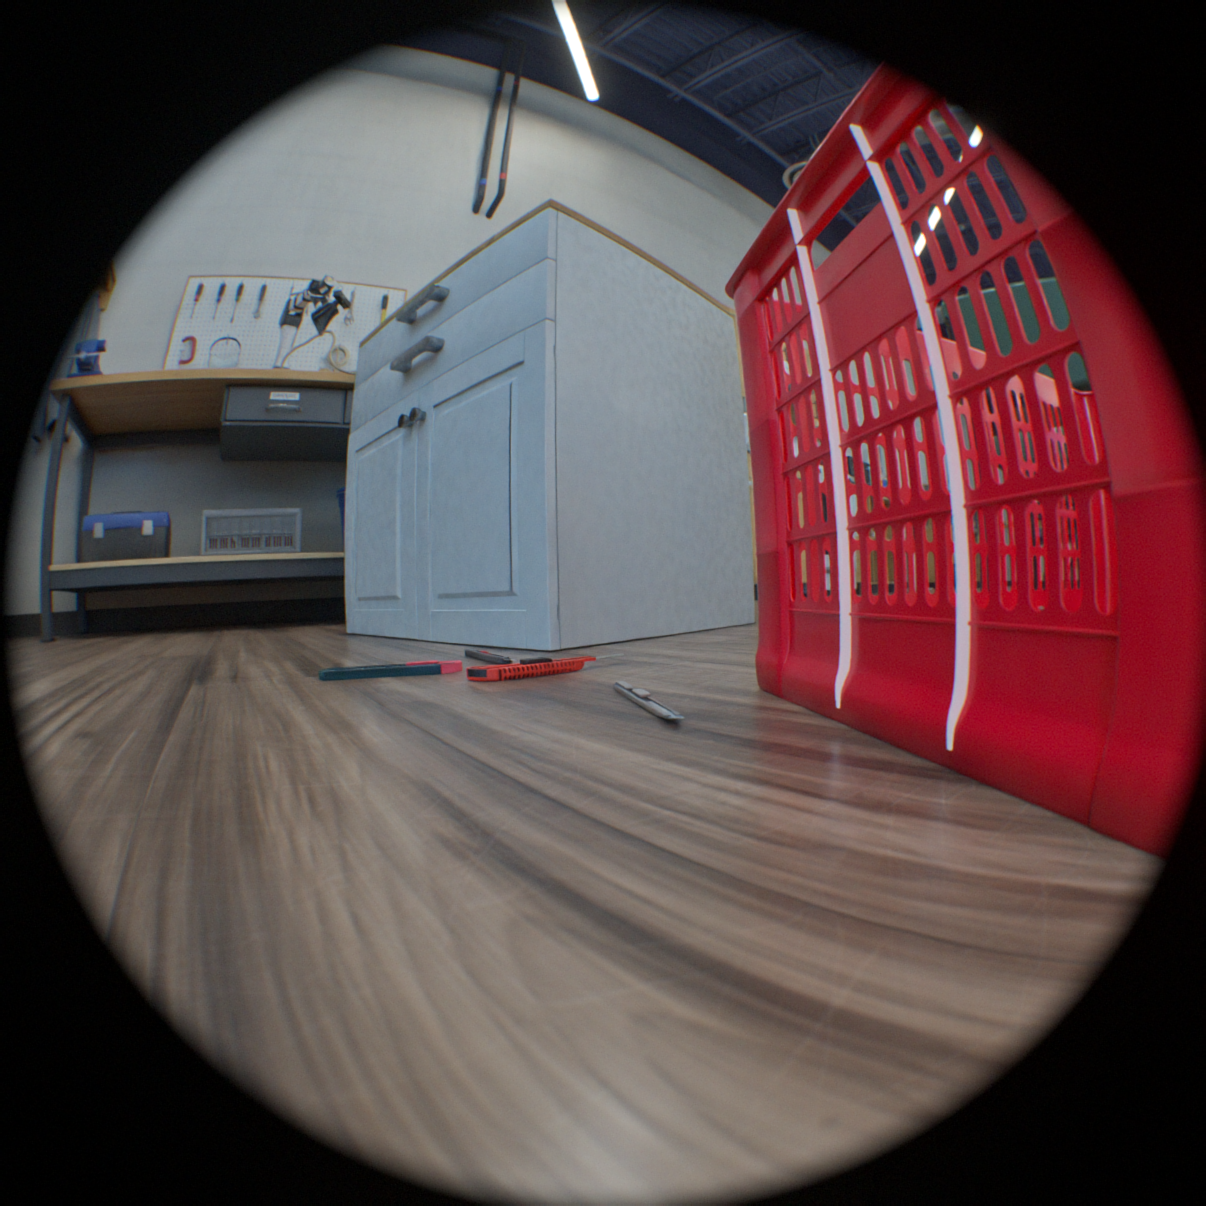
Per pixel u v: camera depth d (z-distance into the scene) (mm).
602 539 885
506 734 333
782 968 101
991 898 106
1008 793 170
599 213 3208
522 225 829
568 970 106
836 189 249
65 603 1408
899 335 479
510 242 851
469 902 137
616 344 913
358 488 1236
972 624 204
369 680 549
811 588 368
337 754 276
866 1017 77
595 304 872
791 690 388
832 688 327
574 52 2101
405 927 120
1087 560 136
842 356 294
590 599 864
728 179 4212
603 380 888
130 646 932
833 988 89
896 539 263
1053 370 137
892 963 93
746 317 421
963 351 187
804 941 110
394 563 1108
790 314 462
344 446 1979
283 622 2131
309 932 108
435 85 2277
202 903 106
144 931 81
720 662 632
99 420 1297
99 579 1168
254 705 394
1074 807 130
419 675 587
